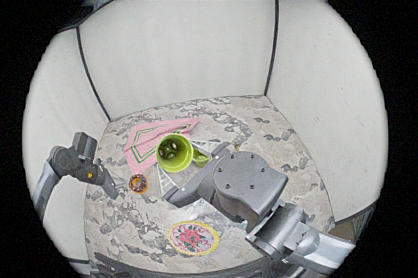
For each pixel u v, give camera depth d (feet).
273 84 2.522
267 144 1.932
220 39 1.797
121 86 2.113
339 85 0.741
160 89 2.450
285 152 1.799
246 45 1.916
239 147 1.922
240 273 0.650
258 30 1.611
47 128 0.521
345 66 0.463
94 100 1.932
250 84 2.739
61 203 0.558
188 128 2.045
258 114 2.449
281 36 1.513
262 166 0.357
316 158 1.533
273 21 1.354
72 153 0.423
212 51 1.989
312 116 1.536
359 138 0.526
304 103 1.668
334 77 0.782
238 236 1.078
